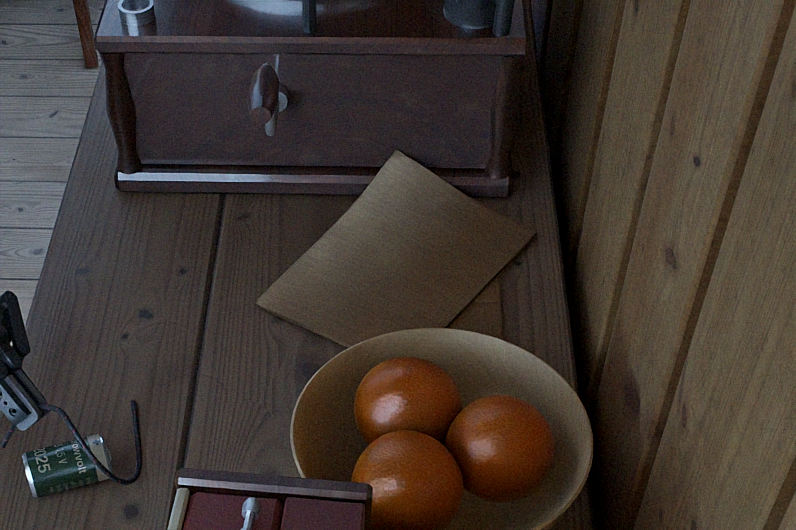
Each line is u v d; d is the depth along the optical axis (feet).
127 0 3.385
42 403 2.943
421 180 3.588
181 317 3.364
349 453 2.920
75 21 8.973
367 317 3.298
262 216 3.635
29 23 8.976
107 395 3.182
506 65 3.322
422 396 2.698
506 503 2.871
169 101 3.516
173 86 3.477
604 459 3.089
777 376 1.803
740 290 1.996
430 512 2.570
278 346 3.279
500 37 3.265
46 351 3.295
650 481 2.641
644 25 2.773
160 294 3.427
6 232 7.428
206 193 3.715
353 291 3.367
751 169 1.978
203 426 3.101
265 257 3.515
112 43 3.337
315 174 3.641
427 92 3.439
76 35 8.849
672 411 2.467
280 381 3.195
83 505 2.948
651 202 2.650
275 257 3.514
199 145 3.625
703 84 2.256
